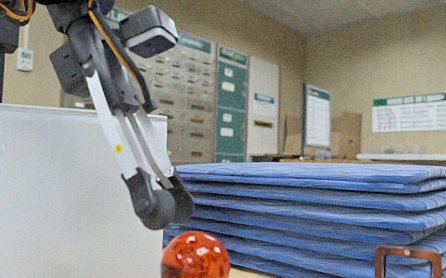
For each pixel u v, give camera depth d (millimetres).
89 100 2498
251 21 3759
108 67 393
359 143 3948
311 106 2482
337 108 4190
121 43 408
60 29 440
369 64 3974
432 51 3567
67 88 408
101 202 485
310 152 3789
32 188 457
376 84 3910
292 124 4150
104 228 485
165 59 2967
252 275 546
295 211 518
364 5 3628
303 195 519
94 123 486
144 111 443
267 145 3916
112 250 487
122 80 402
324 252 495
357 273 455
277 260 525
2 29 721
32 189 457
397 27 3802
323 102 2599
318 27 4234
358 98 4032
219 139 3396
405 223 434
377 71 3912
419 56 3643
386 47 3864
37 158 460
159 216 349
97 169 485
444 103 3461
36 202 458
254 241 602
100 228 483
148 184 351
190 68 3157
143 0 2827
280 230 582
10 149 450
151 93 2862
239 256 596
